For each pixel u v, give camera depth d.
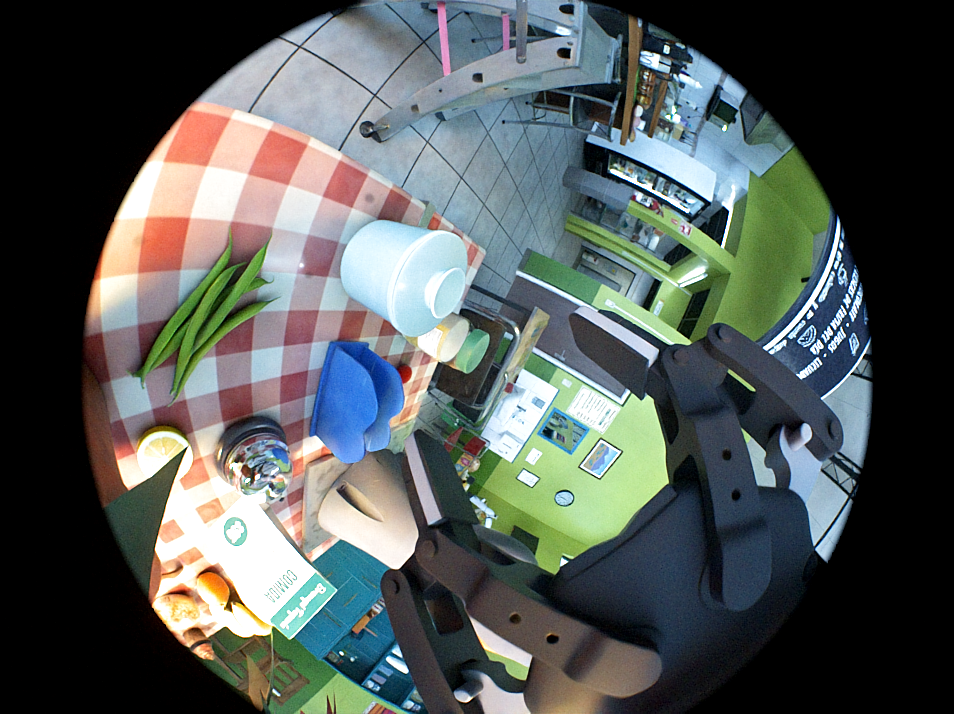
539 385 3.120
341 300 0.230
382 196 0.192
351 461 0.261
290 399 0.226
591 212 3.568
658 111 0.646
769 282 1.519
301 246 0.154
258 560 0.157
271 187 0.098
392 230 0.187
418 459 0.079
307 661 0.704
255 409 0.183
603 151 2.210
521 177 1.692
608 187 2.228
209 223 0.072
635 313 2.500
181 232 0.055
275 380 0.197
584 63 0.199
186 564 0.091
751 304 1.756
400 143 0.712
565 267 2.710
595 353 0.087
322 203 0.145
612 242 3.608
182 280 0.073
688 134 1.395
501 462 3.550
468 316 0.792
